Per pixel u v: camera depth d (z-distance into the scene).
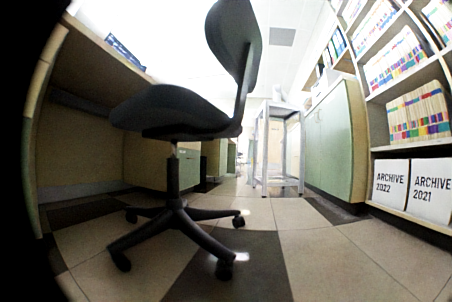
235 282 0.261
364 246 0.359
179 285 0.204
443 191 0.172
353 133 0.688
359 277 0.218
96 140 0.536
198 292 0.200
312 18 1.649
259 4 1.457
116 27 0.884
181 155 0.936
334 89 0.843
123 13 0.690
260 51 0.566
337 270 0.278
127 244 0.200
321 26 1.570
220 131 0.379
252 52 0.409
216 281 0.254
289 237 0.523
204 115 0.315
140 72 0.413
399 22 0.217
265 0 1.364
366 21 0.438
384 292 0.123
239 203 0.999
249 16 0.360
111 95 0.482
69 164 0.272
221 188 1.491
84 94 0.316
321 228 0.581
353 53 0.692
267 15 1.718
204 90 4.829
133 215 0.419
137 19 1.015
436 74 0.177
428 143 0.260
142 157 0.849
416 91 0.292
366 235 0.432
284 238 0.516
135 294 0.108
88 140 0.454
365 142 0.685
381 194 0.548
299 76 3.344
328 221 0.652
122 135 0.830
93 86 0.311
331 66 1.119
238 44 0.347
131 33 1.299
